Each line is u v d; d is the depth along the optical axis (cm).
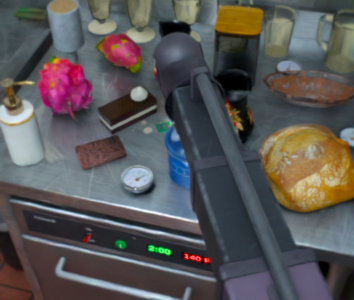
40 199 111.8
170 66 76.6
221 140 60.2
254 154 63.0
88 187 109.4
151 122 122.0
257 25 119.4
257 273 51.6
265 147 108.7
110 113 117.9
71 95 118.4
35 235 124.9
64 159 114.7
